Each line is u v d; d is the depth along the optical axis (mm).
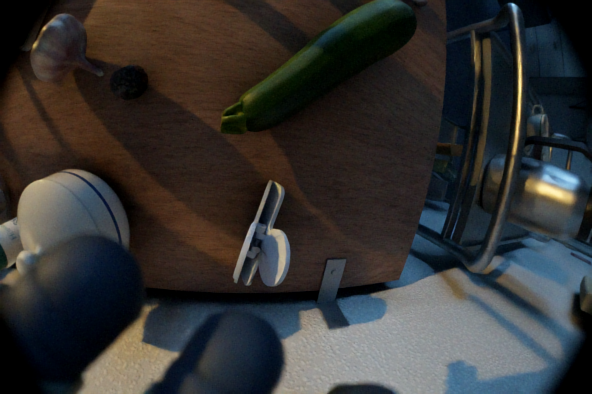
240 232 188
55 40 58
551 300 215
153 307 176
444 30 181
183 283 187
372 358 163
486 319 204
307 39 153
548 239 480
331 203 205
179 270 182
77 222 83
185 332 160
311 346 175
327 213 207
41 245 68
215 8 124
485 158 309
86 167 130
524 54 142
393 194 224
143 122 138
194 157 159
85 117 118
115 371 95
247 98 129
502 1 767
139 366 110
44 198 70
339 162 195
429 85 198
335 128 184
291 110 140
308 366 152
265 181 181
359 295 264
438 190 1036
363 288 280
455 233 335
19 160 96
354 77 174
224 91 150
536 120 285
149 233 164
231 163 169
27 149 98
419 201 240
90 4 82
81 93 110
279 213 193
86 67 97
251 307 216
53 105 101
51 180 75
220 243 186
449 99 1243
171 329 158
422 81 194
